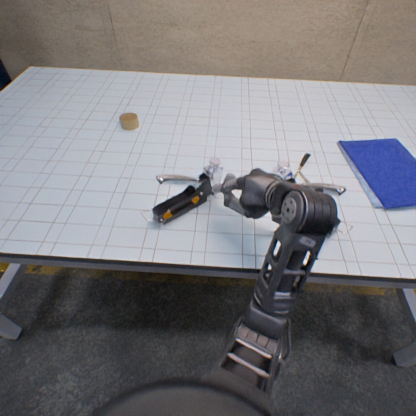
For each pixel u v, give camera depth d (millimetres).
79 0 1239
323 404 1017
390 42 1296
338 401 1024
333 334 1180
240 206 561
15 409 986
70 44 1378
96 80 1107
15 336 1109
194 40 1334
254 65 1404
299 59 1372
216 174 644
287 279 451
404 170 766
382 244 620
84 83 1088
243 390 294
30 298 1250
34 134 860
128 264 590
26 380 1044
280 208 450
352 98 1060
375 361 1115
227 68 1422
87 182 727
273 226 646
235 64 1406
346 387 1054
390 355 1131
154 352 1117
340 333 1183
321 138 882
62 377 1053
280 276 435
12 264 1113
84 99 1007
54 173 746
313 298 1282
